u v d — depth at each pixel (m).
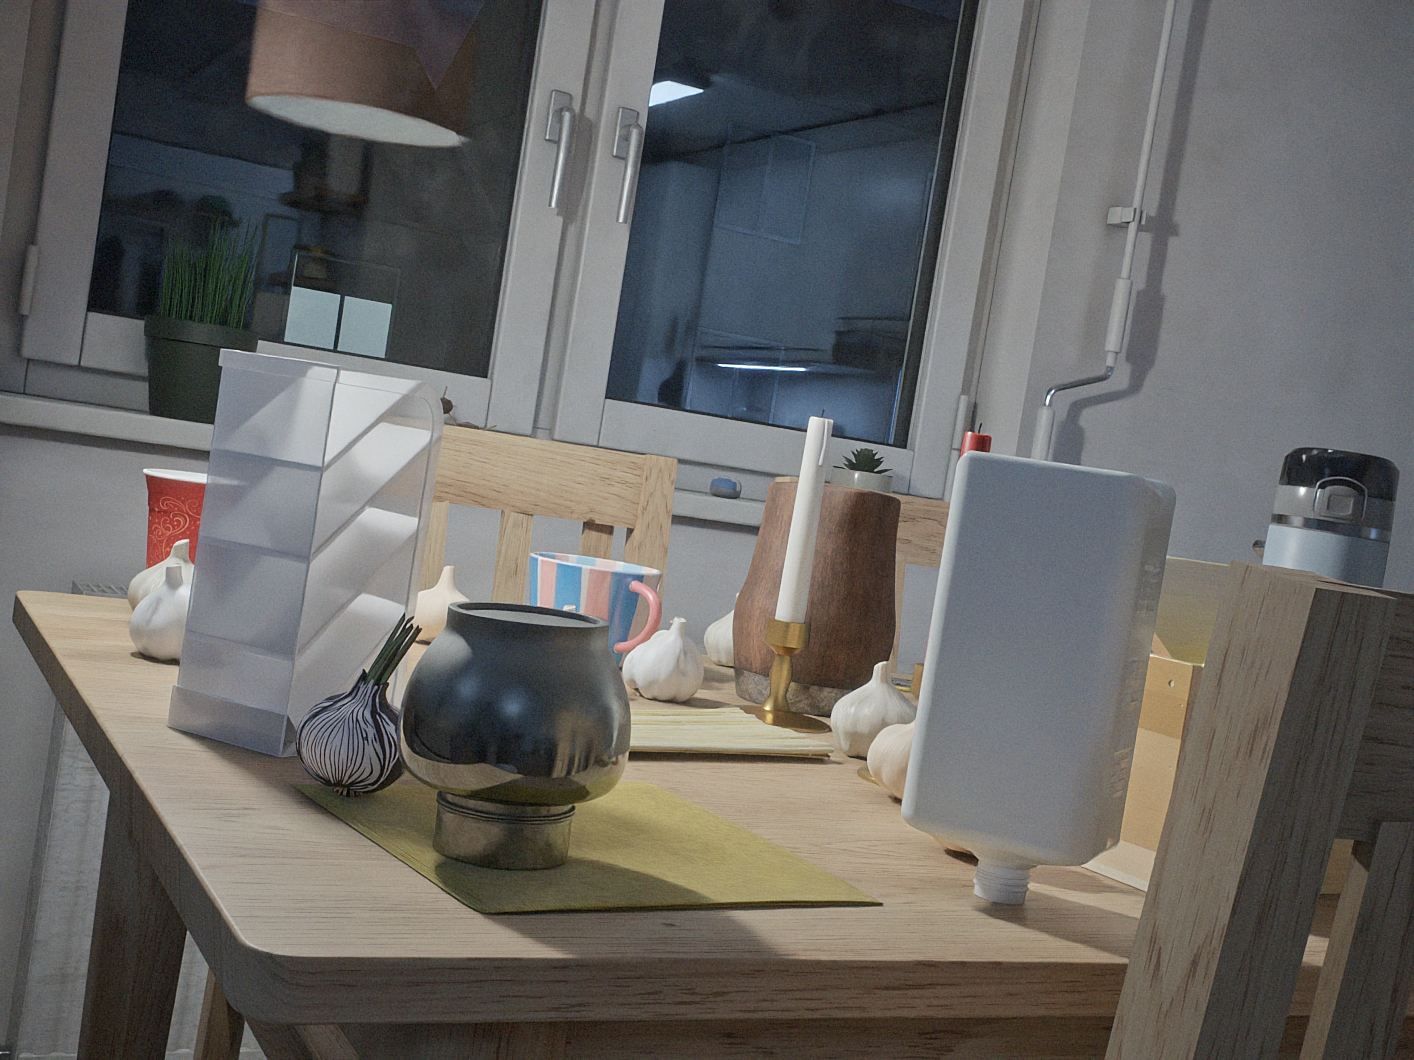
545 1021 0.628
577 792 0.720
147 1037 1.341
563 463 1.761
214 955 0.623
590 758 0.719
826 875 0.809
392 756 0.808
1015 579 0.795
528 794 0.710
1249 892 0.509
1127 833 0.909
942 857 0.902
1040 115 2.603
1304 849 0.515
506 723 0.705
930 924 0.759
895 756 1.021
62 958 1.912
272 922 0.617
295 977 0.585
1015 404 2.574
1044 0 2.629
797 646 1.275
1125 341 2.627
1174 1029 0.522
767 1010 0.668
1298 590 0.499
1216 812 0.517
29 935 1.924
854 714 1.172
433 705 0.716
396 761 0.810
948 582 0.809
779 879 0.786
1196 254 2.668
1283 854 0.512
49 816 1.900
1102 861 0.922
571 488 1.767
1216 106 2.652
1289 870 0.514
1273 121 2.705
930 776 0.810
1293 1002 0.792
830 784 1.063
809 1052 0.770
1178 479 2.703
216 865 0.678
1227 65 2.653
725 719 1.190
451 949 0.617
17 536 1.966
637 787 0.933
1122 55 2.564
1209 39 2.632
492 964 0.615
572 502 1.769
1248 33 2.664
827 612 1.339
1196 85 2.631
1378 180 2.815
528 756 0.706
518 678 0.710
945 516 1.982
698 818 0.881
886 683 1.186
